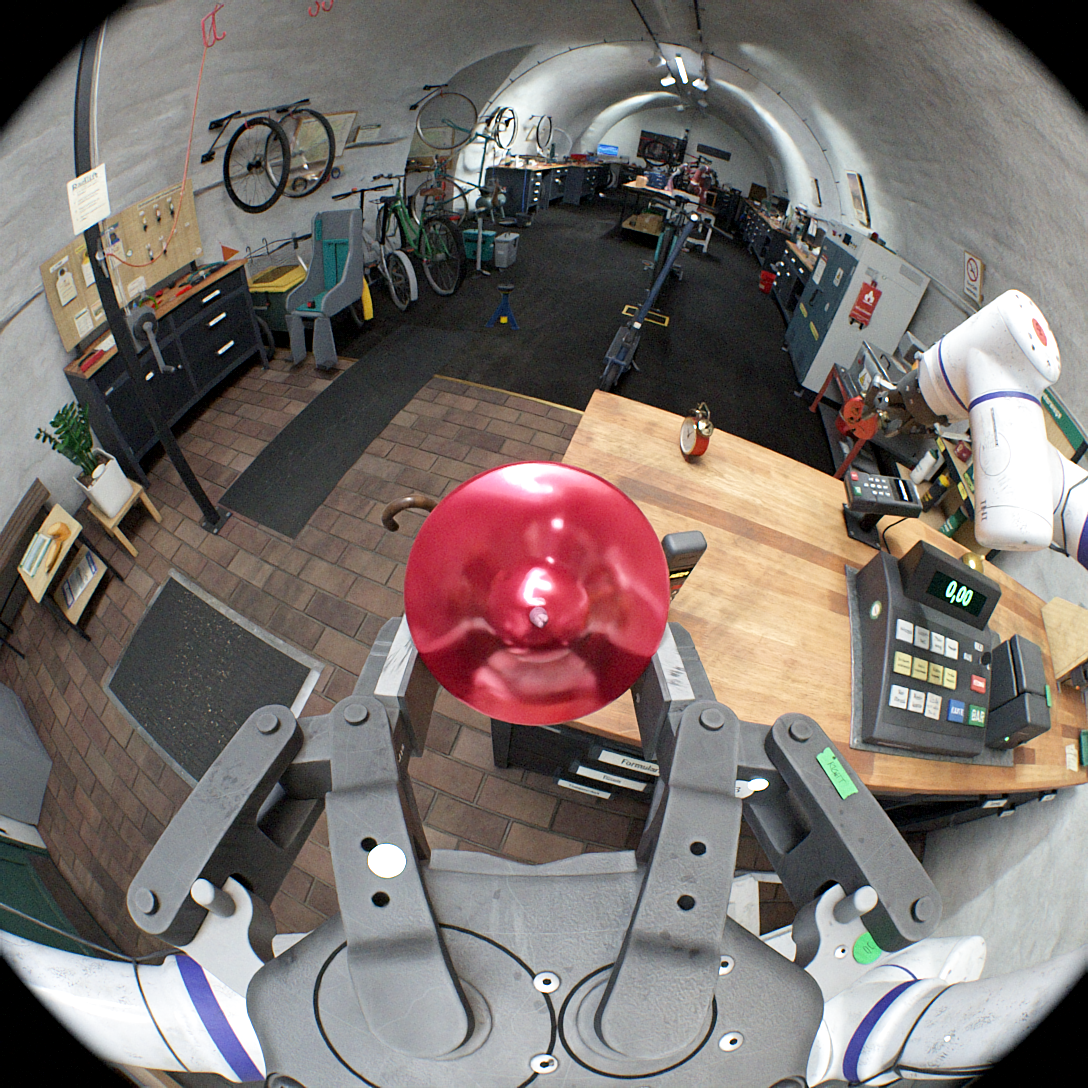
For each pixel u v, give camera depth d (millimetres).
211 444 1930
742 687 501
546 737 689
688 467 729
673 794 57
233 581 1485
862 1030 113
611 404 810
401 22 1118
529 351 2664
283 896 845
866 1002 155
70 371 1054
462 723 1324
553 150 5274
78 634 1135
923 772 420
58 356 1024
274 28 556
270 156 1687
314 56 1038
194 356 1727
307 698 1279
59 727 844
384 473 1911
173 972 104
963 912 556
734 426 2446
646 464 719
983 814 680
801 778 61
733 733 73
